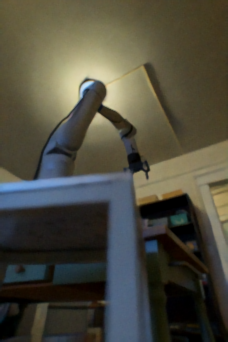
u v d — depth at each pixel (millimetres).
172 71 2233
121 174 319
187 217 2408
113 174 321
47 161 566
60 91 2416
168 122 2773
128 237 253
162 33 1931
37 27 1876
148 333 438
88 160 3416
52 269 789
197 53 2076
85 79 2301
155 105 2574
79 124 679
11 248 585
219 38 1956
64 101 2523
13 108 2596
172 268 744
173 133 2931
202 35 1938
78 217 416
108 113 1044
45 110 2626
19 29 1887
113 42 1998
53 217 415
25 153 3271
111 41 1990
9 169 3599
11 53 2057
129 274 226
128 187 301
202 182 2856
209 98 2498
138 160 1067
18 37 1940
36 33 1917
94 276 682
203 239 2449
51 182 331
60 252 589
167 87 2383
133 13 1798
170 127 2843
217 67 2189
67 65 2175
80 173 3706
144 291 492
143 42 1998
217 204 4023
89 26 1881
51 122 2780
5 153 3268
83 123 701
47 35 1934
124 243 249
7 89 2382
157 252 613
